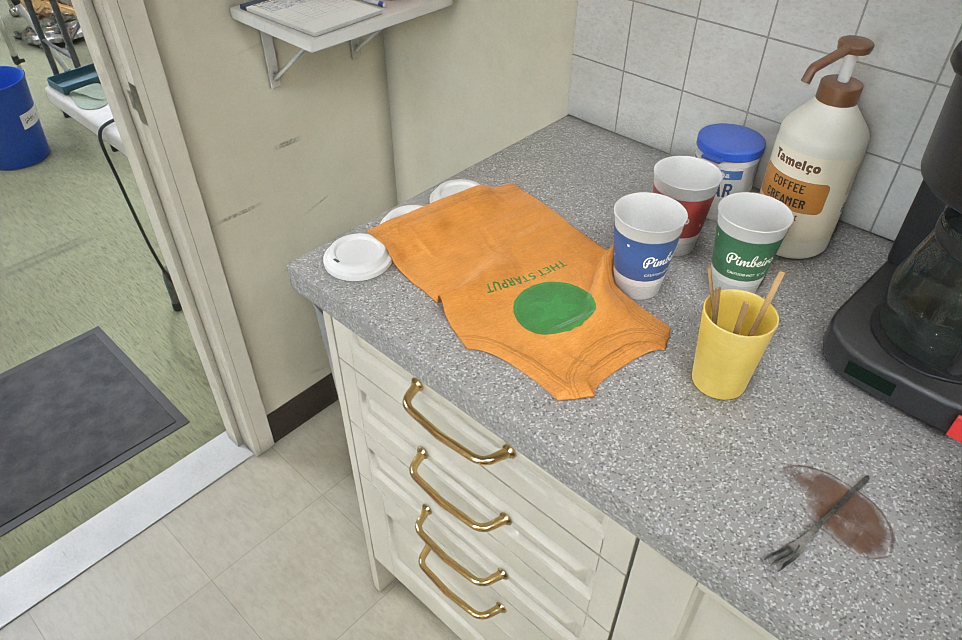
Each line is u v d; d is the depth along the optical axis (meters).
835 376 0.788
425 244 0.954
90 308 2.251
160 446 1.845
